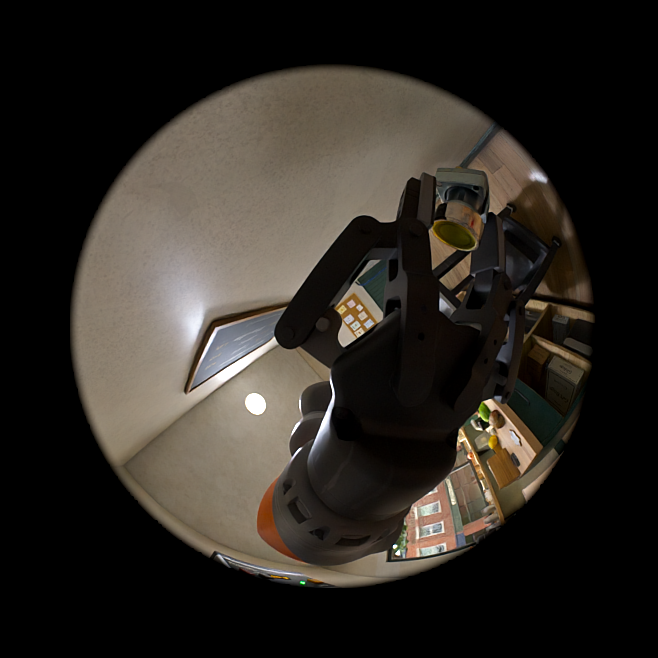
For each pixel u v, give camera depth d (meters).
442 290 0.489
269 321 0.923
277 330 0.053
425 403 0.050
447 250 1.314
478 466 0.706
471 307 0.061
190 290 0.226
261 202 0.191
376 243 0.050
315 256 0.598
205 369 0.633
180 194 0.077
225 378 1.499
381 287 3.129
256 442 1.569
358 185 0.300
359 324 3.405
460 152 0.228
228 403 1.650
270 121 0.061
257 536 0.467
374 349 0.051
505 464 0.225
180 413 0.874
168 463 0.518
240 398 1.861
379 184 0.338
